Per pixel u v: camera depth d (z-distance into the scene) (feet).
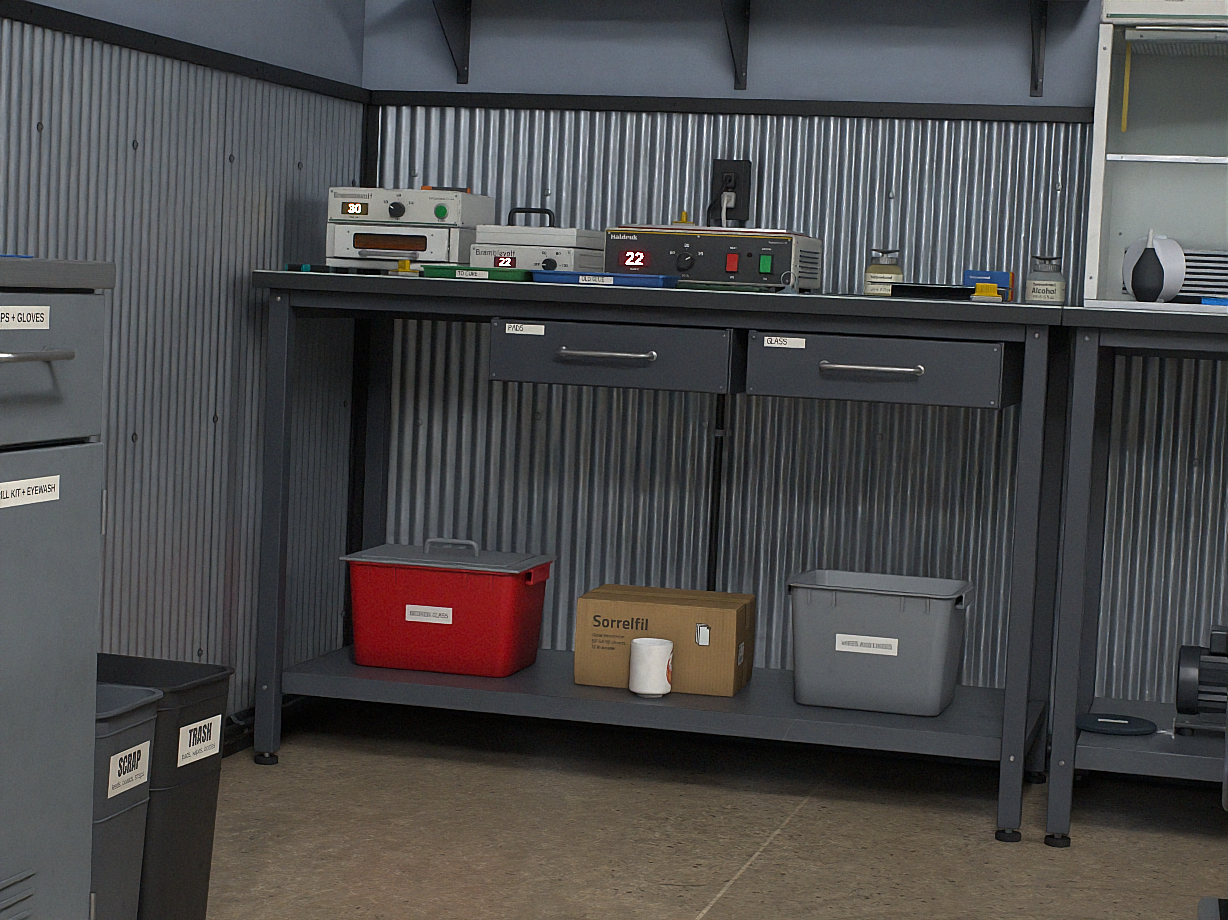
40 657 8.309
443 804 13.286
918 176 15.019
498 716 15.926
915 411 15.094
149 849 9.630
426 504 16.014
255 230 14.294
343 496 16.014
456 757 14.615
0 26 11.243
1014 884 12.042
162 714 9.563
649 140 15.470
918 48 15.024
